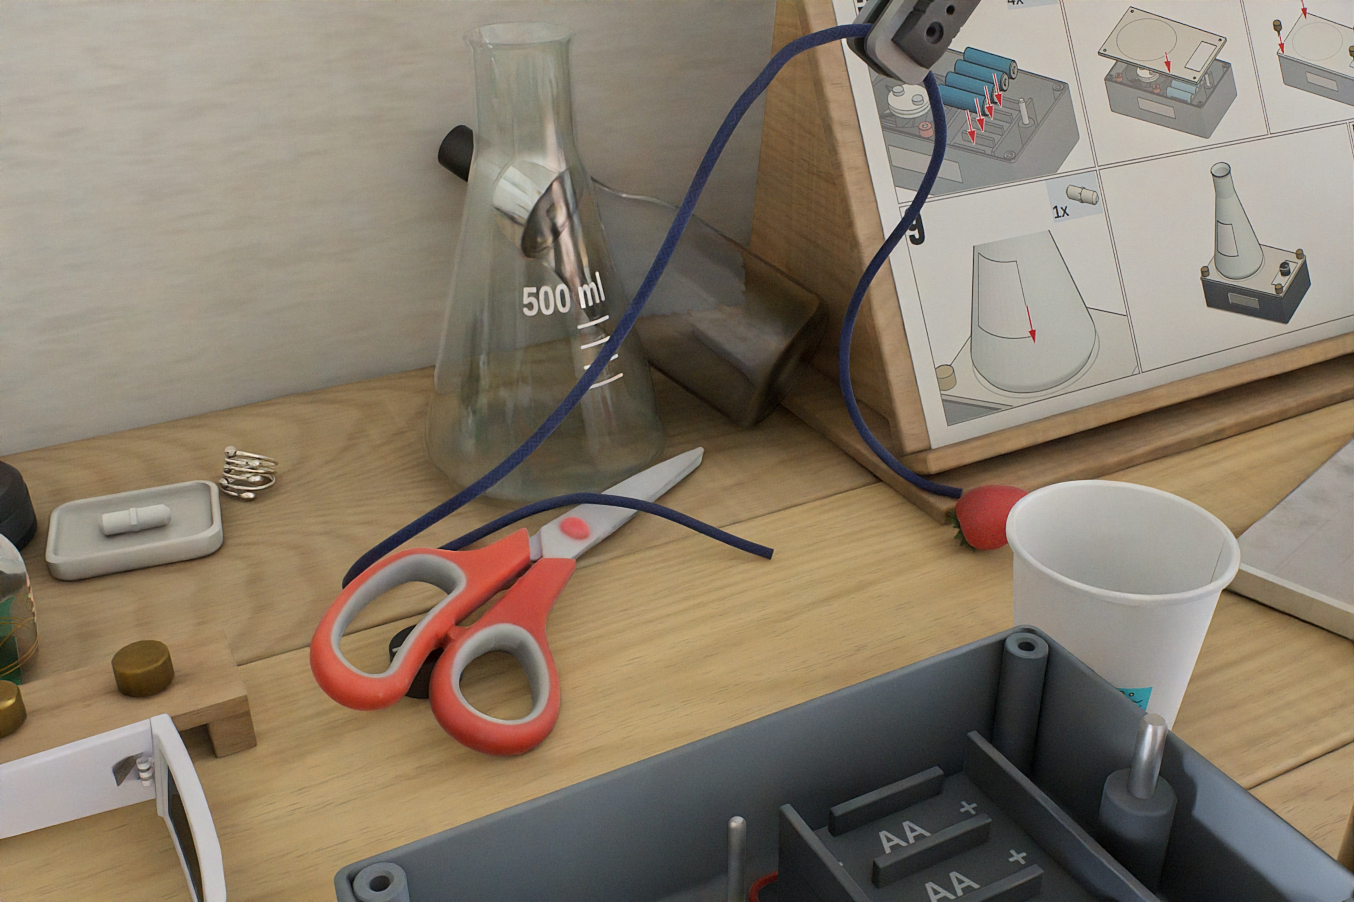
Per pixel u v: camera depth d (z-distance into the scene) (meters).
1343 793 0.373
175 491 0.514
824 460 0.546
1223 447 0.552
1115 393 0.551
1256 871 0.300
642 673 0.424
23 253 0.540
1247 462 0.541
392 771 0.385
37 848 0.360
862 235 0.506
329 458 0.552
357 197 0.594
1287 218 0.595
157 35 0.529
